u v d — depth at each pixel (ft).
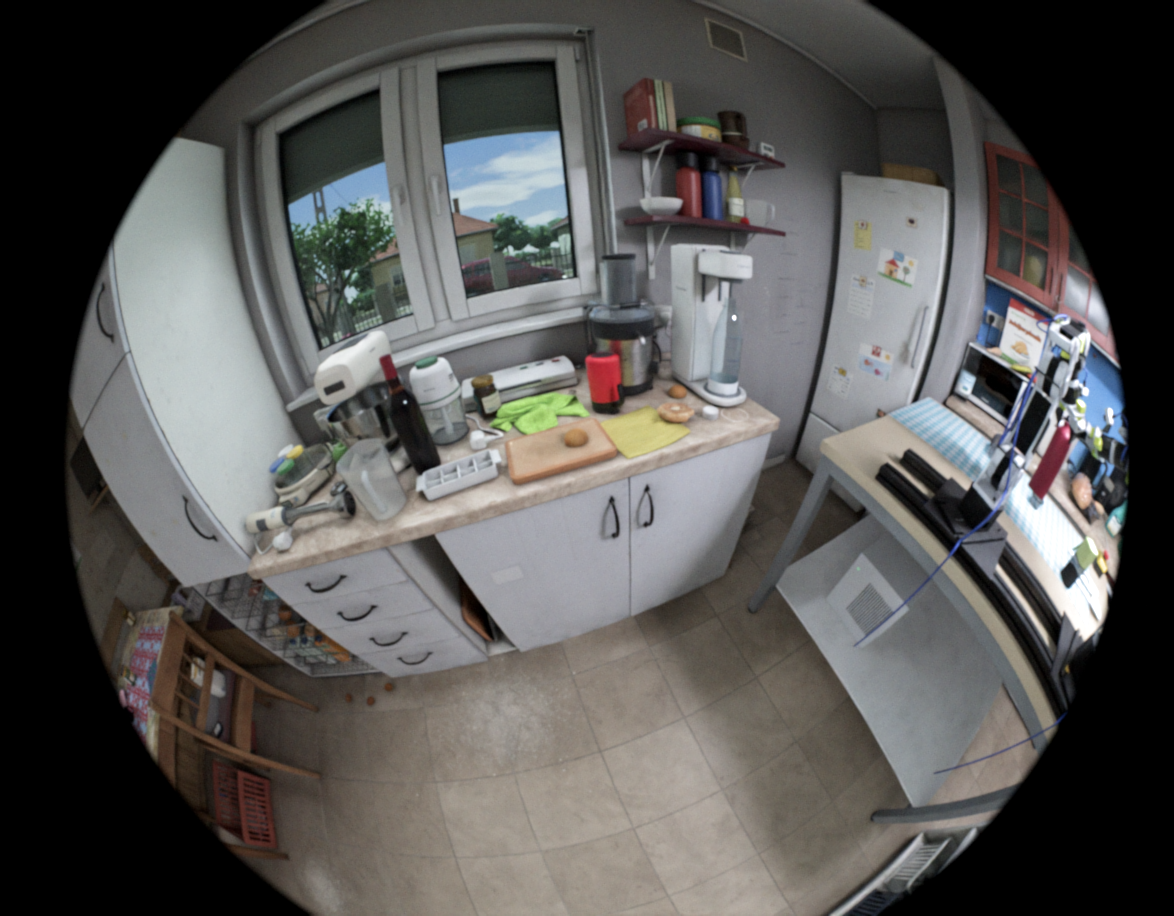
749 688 3.128
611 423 2.661
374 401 2.558
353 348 1.907
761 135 2.409
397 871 1.027
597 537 2.674
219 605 1.679
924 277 2.358
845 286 3.796
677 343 3.006
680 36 1.328
